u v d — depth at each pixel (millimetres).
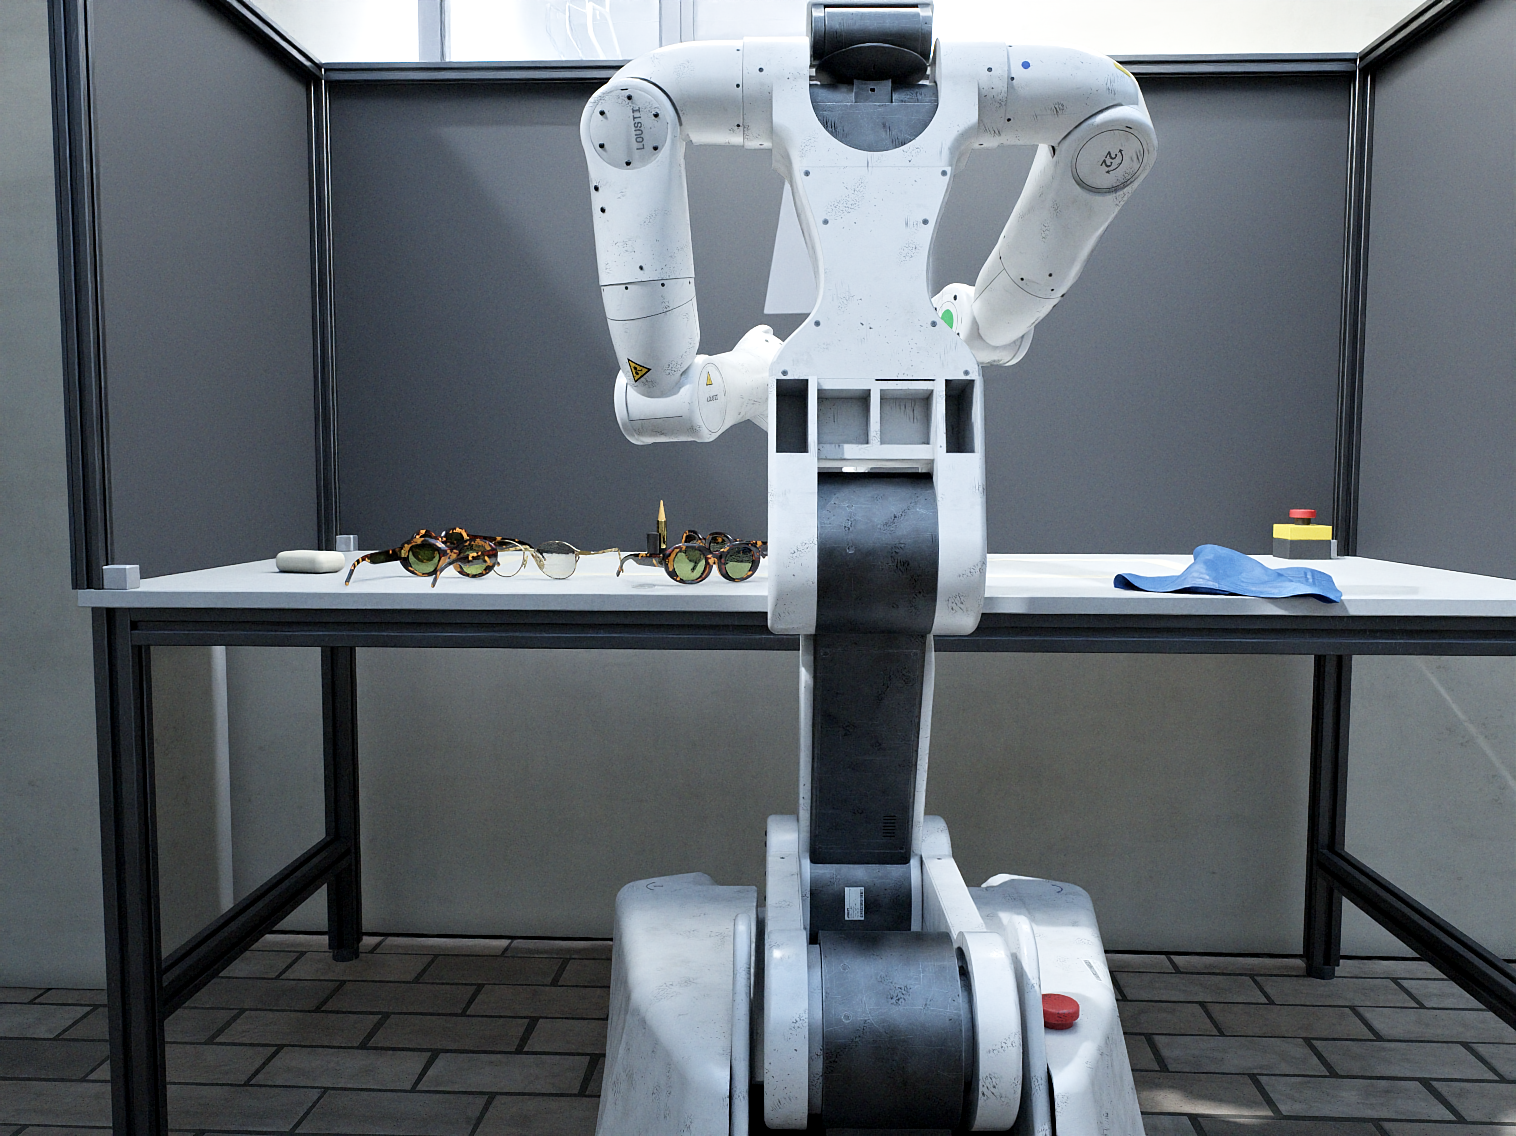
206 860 2224
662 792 2263
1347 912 2210
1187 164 2070
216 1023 1938
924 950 1012
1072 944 1257
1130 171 1225
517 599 1416
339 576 1628
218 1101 1694
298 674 2284
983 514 1125
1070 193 1237
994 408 2114
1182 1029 1925
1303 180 2065
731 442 2135
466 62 2071
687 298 1217
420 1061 1812
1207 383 2097
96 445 1421
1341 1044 1876
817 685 1224
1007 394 2111
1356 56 2018
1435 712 2174
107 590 1434
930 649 1231
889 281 1160
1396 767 2185
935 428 1146
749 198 2101
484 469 2154
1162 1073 1782
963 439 1223
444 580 1571
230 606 1429
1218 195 2072
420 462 2157
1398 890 1891
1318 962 2113
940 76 1176
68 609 2008
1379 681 2175
